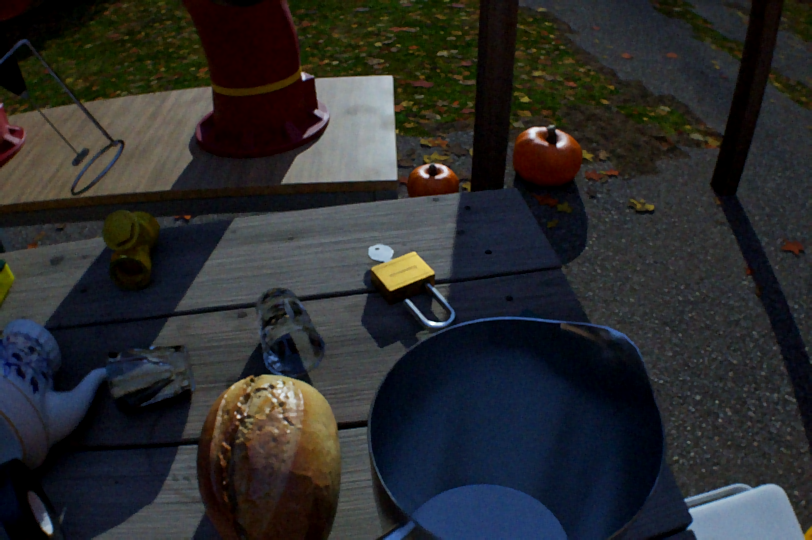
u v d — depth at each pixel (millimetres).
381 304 557
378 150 831
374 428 278
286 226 651
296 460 345
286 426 359
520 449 377
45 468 404
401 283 552
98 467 411
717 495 966
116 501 389
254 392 387
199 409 462
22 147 903
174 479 409
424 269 566
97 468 410
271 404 372
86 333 524
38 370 403
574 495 358
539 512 389
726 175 2099
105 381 474
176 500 395
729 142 2041
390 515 243
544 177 2120
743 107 1911
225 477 337
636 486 274
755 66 1789
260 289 573
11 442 363
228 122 831
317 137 864
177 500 395
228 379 487
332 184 771
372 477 258
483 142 1833
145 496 395
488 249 617
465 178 2214
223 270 595
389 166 797
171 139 880
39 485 364
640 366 284
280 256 611
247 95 799
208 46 769
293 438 354
